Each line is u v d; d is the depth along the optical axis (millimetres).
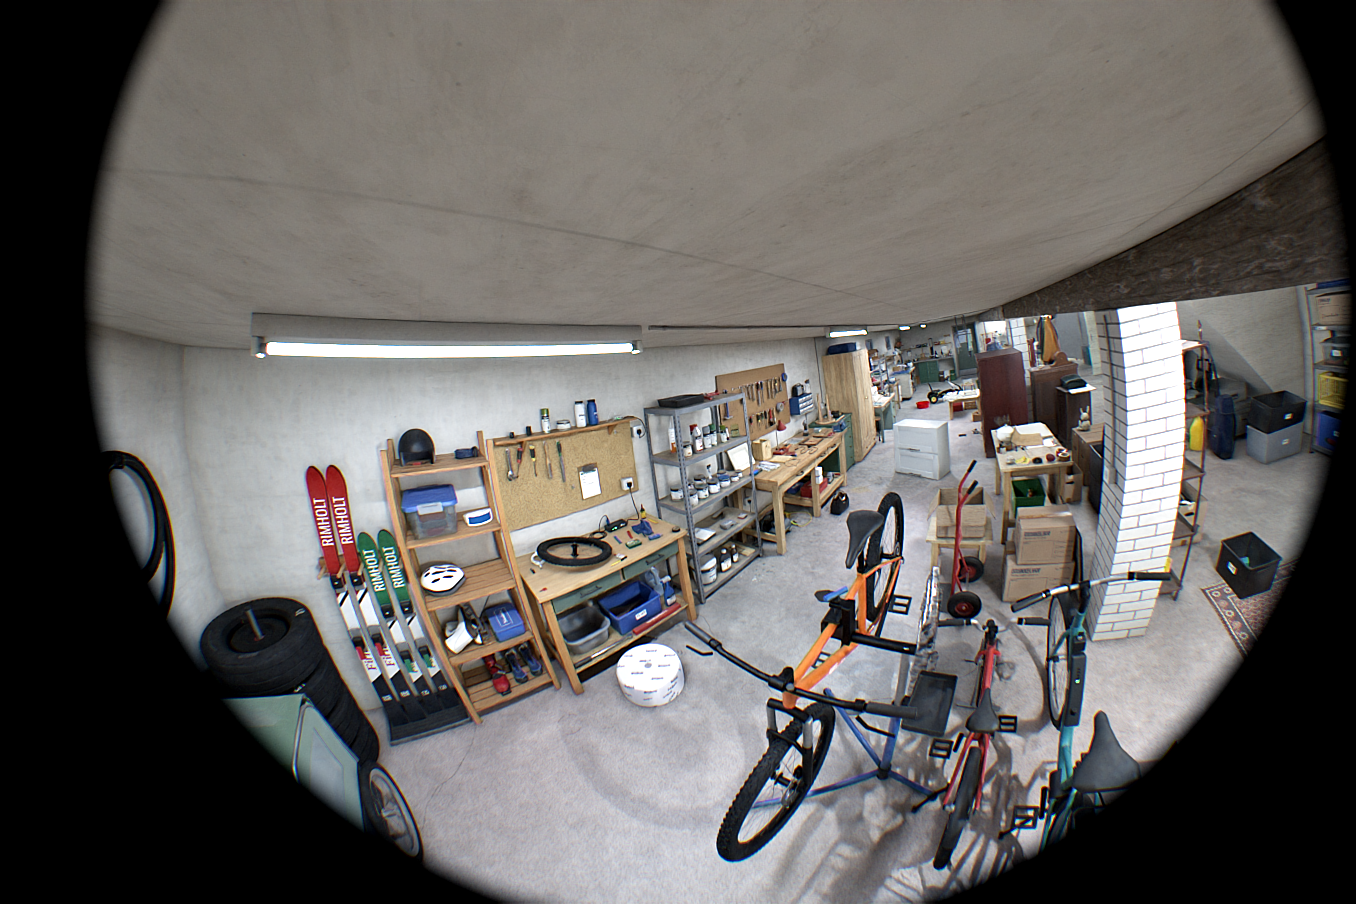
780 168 275
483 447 1637
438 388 1545
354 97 100
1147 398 773
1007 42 120
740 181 292
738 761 701
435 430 1470
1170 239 493
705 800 483
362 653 555
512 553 1314
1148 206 340
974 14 108
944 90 172
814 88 179
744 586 2310
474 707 748
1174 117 116
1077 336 7326
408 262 330
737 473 2854
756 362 4086
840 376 5378
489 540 1504
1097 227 485
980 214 408
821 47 146
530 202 270
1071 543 1089
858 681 1104
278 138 88
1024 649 829
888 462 4638
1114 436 955
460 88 130
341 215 191
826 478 3877
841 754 652
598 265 479
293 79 66
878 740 675
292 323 402
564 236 357
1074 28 92
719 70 161
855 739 720
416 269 358
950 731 574
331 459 950
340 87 89
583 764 622
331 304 408
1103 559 801
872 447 5551
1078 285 1406
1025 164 258
